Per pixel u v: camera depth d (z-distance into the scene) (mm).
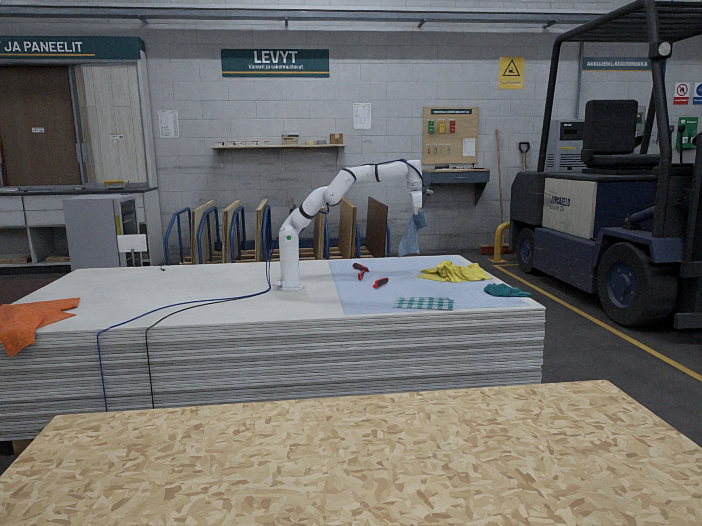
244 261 5398
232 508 1142
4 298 2666
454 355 2203
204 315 2165
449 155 6125
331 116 5896
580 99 6173
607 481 1215
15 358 1997
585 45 6047
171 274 2933
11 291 2806
